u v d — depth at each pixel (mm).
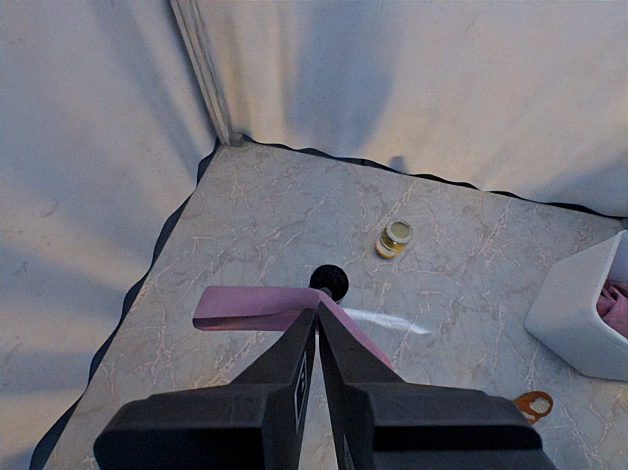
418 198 664
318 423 430
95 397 424
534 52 419
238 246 567
